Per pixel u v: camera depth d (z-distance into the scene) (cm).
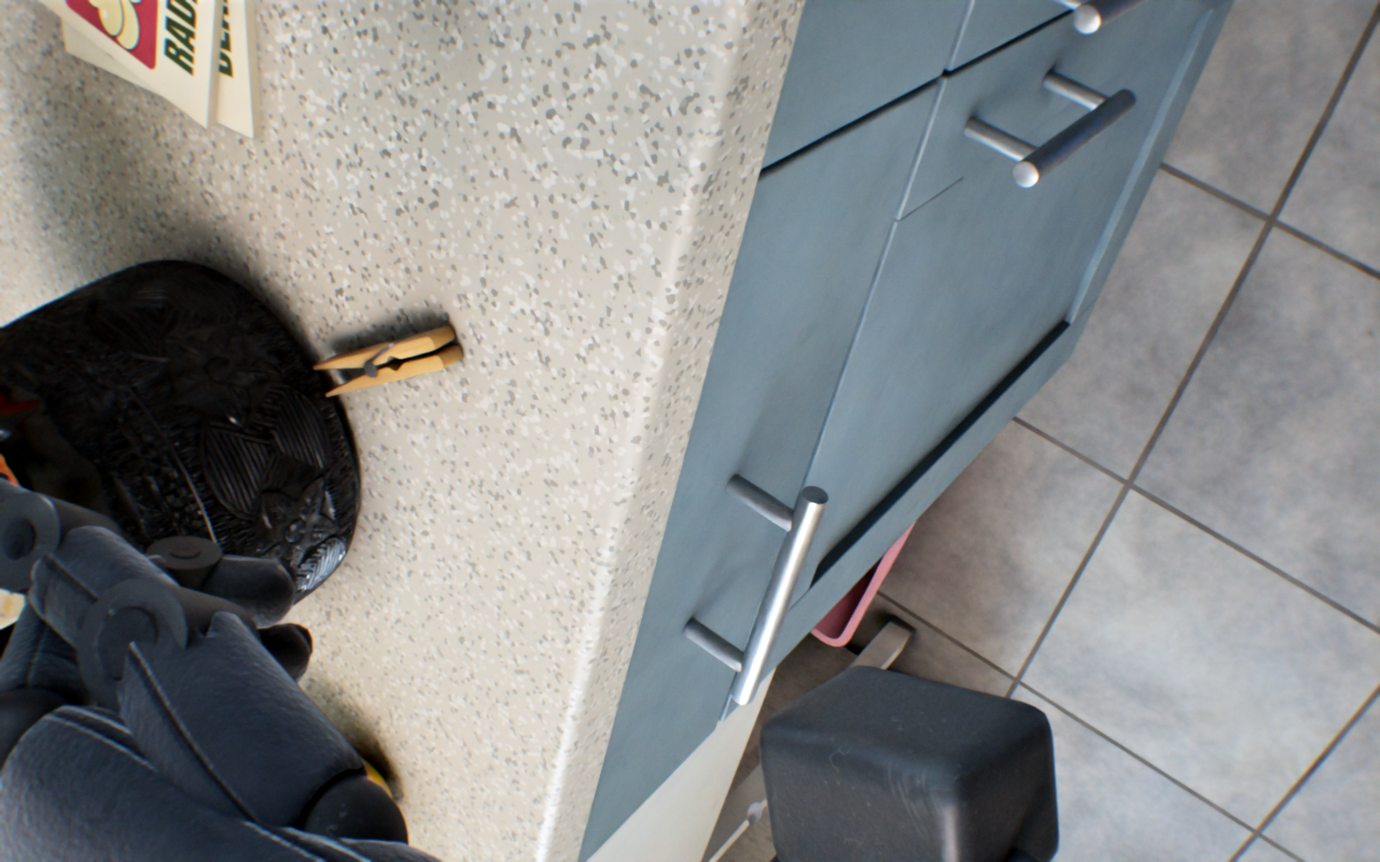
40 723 20.5
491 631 49.9
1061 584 146.6
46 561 22.1
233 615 22.0
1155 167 106.8
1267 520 128.1
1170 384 127.9
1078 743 155.6
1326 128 108.2
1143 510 136.1
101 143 50.8
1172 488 132.9
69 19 46.9
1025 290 92.1
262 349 46.4
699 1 31.8
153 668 20.5
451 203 40.3
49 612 22.0
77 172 52.9
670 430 42.0
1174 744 147.3
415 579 51.4
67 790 19.5
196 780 19.3
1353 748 133.5
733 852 141.5
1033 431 139.8
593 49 34.4
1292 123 109.7
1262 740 139.9
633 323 38.1
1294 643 132.3
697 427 50.2
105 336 44.0
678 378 40.3
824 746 12.4
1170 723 146.3
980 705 12.5
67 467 41.0
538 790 53.3
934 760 11.6
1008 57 58.1
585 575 44.9
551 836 55.3
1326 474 122.2
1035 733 12.1
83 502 41.1
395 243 42.8
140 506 42.2
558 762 51.6
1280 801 142.0
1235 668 138.0
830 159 47.0
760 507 56.3
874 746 12.1
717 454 53.7
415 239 42.1
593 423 41.1
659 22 32.8
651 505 44.1
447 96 38.3
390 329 45.0
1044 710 156.4
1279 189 113.0
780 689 160.5
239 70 42.9
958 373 87.9
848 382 64.1
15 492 23.3
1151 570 138.8
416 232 41.9
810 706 13.1
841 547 84.7
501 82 36.8
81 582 21.8
